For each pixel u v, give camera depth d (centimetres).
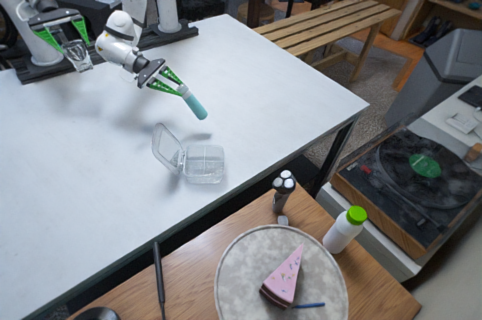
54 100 109.7
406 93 207.5
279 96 120.0
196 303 59.7
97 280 73.0
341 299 52.7
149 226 77.2
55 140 95.9
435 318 52.5
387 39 339.7
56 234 74.1
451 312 49.5
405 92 209.1
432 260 92.1
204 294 60.9
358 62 255.6
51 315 129.1
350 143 216.0
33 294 64.4
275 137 103.3
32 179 85.0
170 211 80.6
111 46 83.1
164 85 88.1
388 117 230.4
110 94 114.2
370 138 221.1
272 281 47.6
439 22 336.2
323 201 94.6
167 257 65.8
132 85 119.1
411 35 350.9
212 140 100.3
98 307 52.8
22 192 81.8
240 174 91.0
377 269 66.8
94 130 100.2
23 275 67.0
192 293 60.9
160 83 88.0
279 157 96.9
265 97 118.9
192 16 217.3
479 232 77.9
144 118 105.9
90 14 213.4
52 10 90.2
